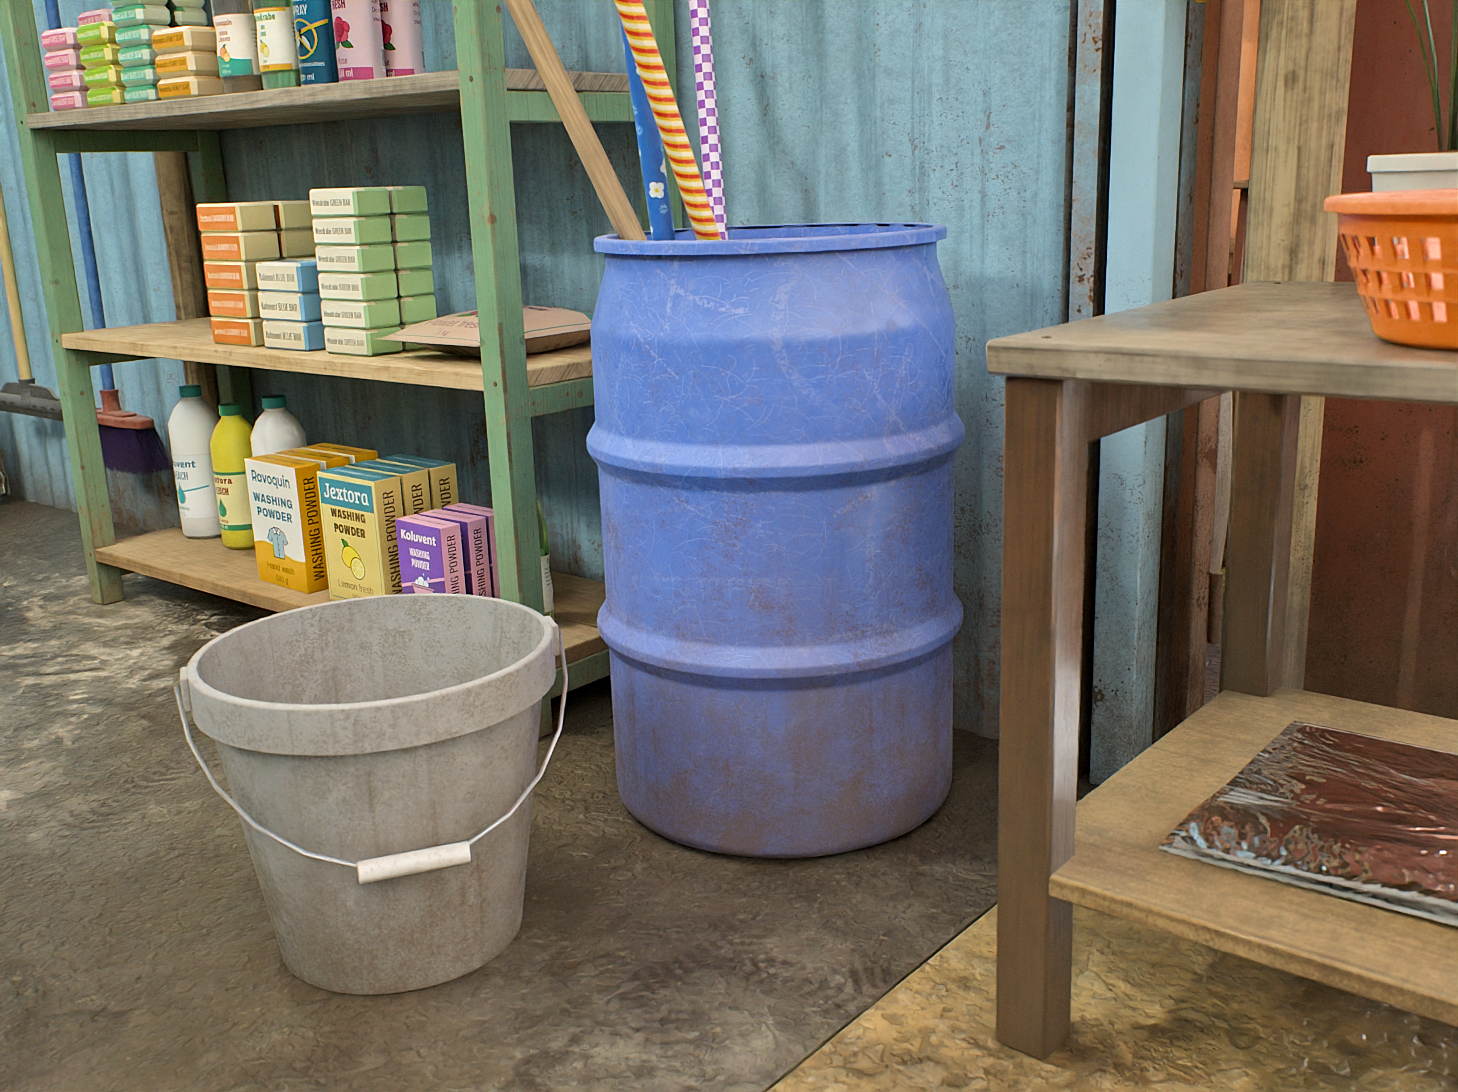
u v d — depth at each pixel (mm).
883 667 1405
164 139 2421
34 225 2301
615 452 1410
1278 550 1379
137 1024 1216
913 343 1361
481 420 2228
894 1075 1109
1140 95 1403
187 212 2558
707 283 1323
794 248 1296
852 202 1713
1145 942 1283
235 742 1158
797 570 1365
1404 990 924
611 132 1929
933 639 1444
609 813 1579
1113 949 1273
